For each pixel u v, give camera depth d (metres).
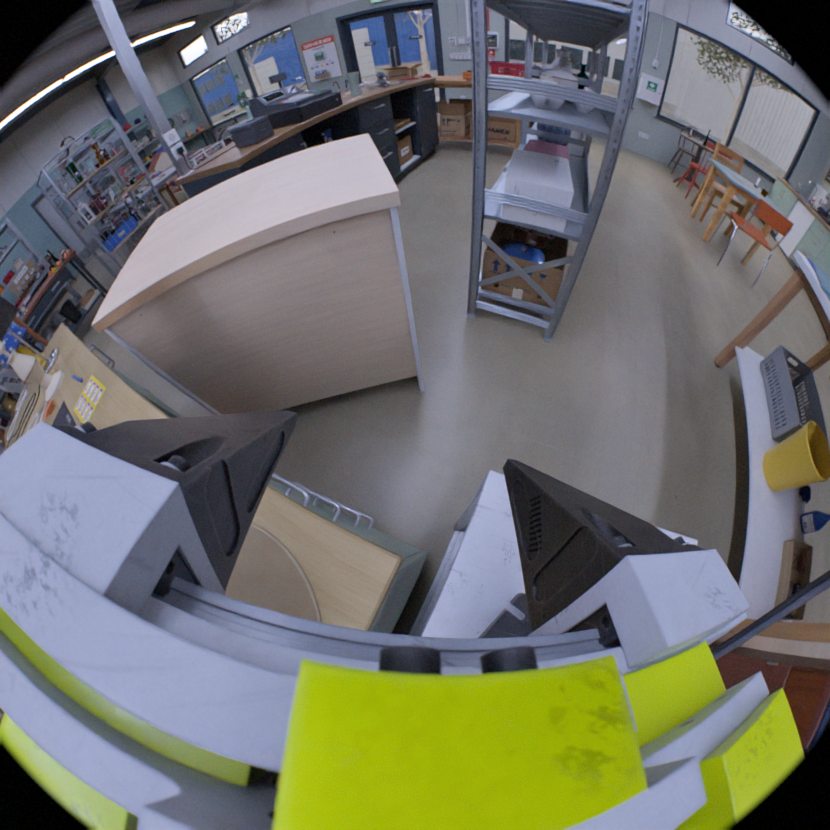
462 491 1.156
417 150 2.334
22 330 0.532
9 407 1.367
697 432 1.099
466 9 1.714
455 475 1.186
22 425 0.530
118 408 0.450
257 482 0.075
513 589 0.283
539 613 0.064
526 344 1.407
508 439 1.221
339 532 0.319
